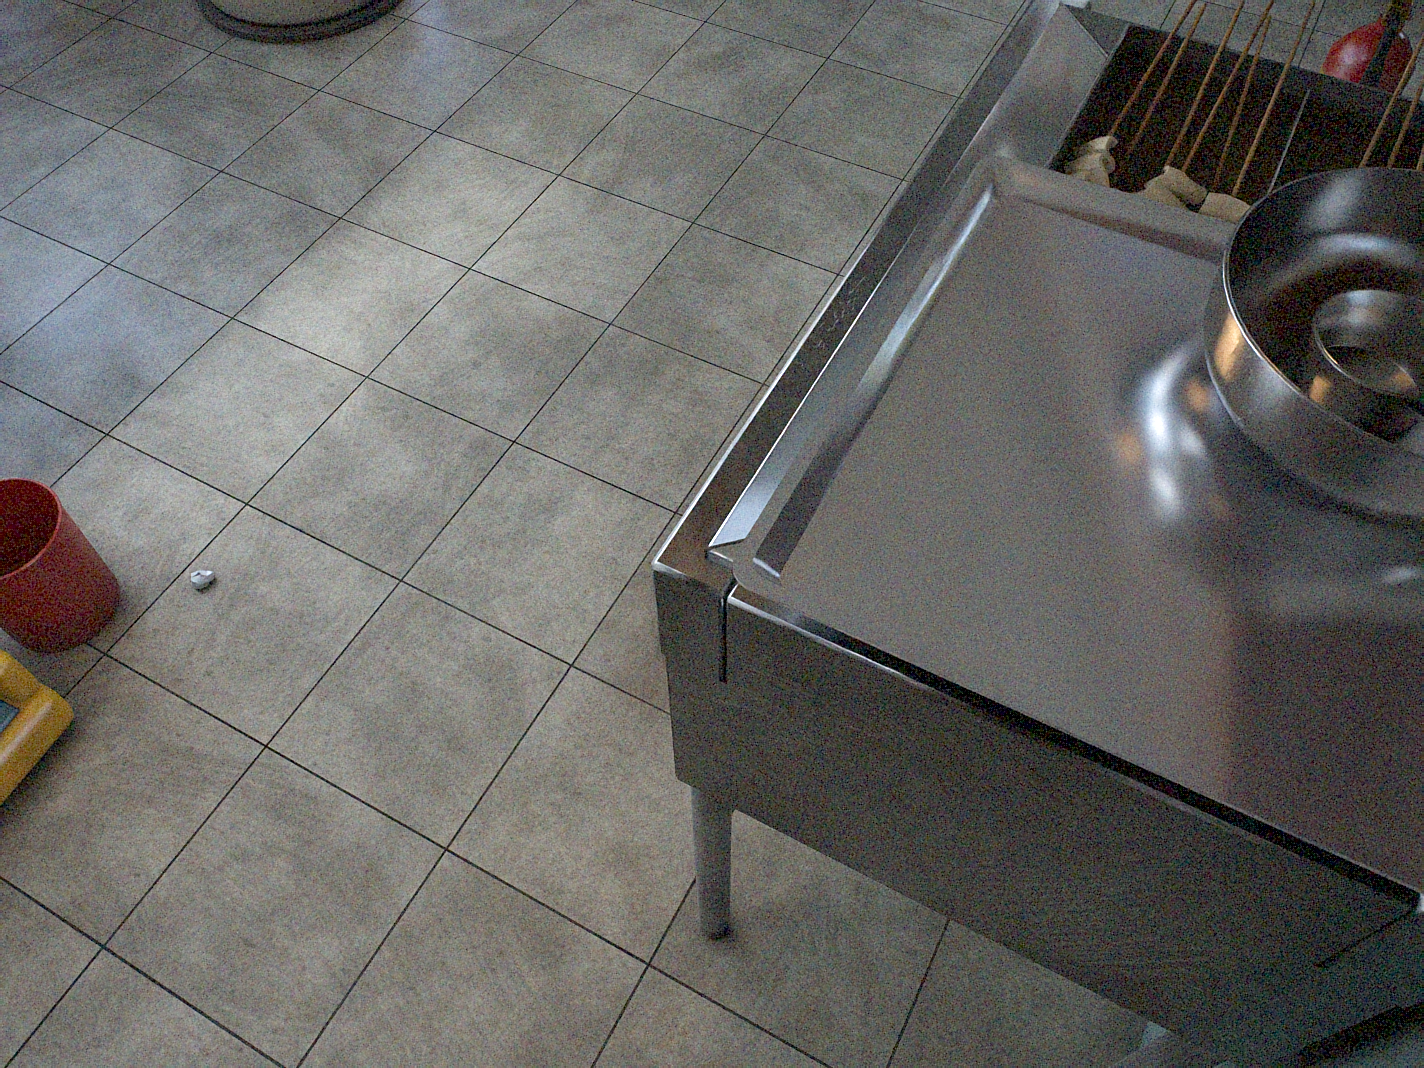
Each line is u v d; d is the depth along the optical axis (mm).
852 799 820
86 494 1767
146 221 2133
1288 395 582
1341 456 577
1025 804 689
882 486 656
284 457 1806
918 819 789
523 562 1689
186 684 1577
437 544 1708
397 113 2317
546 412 1855
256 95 2357
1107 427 680
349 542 1711
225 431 1838
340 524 1731
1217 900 661
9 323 1982
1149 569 623
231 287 2029
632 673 1582
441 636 1618
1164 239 770
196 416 1856
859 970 1353
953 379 703
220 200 2166
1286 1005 726
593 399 1871
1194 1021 820
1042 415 686
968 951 1364
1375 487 578
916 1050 1302
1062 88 948
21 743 1455
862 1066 1293
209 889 1413
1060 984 1342
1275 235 700
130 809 1474
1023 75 960
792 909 1395
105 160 2239
